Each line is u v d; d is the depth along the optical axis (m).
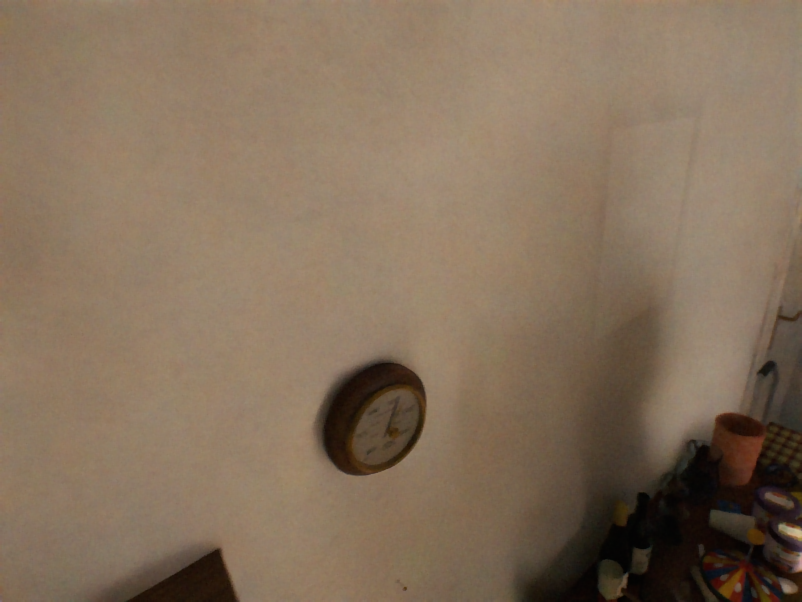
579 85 0.658
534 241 0.695
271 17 0.380
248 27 0.371
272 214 0.426
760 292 1.619
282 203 0.429
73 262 0.342
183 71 0.352
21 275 0.325
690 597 1.114
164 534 0.447
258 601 0.547
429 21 0.475
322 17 0.406
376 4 0.434
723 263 1.276
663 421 1.329
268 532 0.527
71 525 0.391
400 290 0.551
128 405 0.393
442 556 0.777
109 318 0.366
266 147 0.406
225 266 0.412
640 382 1.131
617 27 0.677
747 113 1.088
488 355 0.702
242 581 0.523
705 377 1.476
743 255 1.373
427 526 0.725
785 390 2.419
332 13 0.410
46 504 0.375
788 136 1.341
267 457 0.497
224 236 0.404
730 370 1.654
